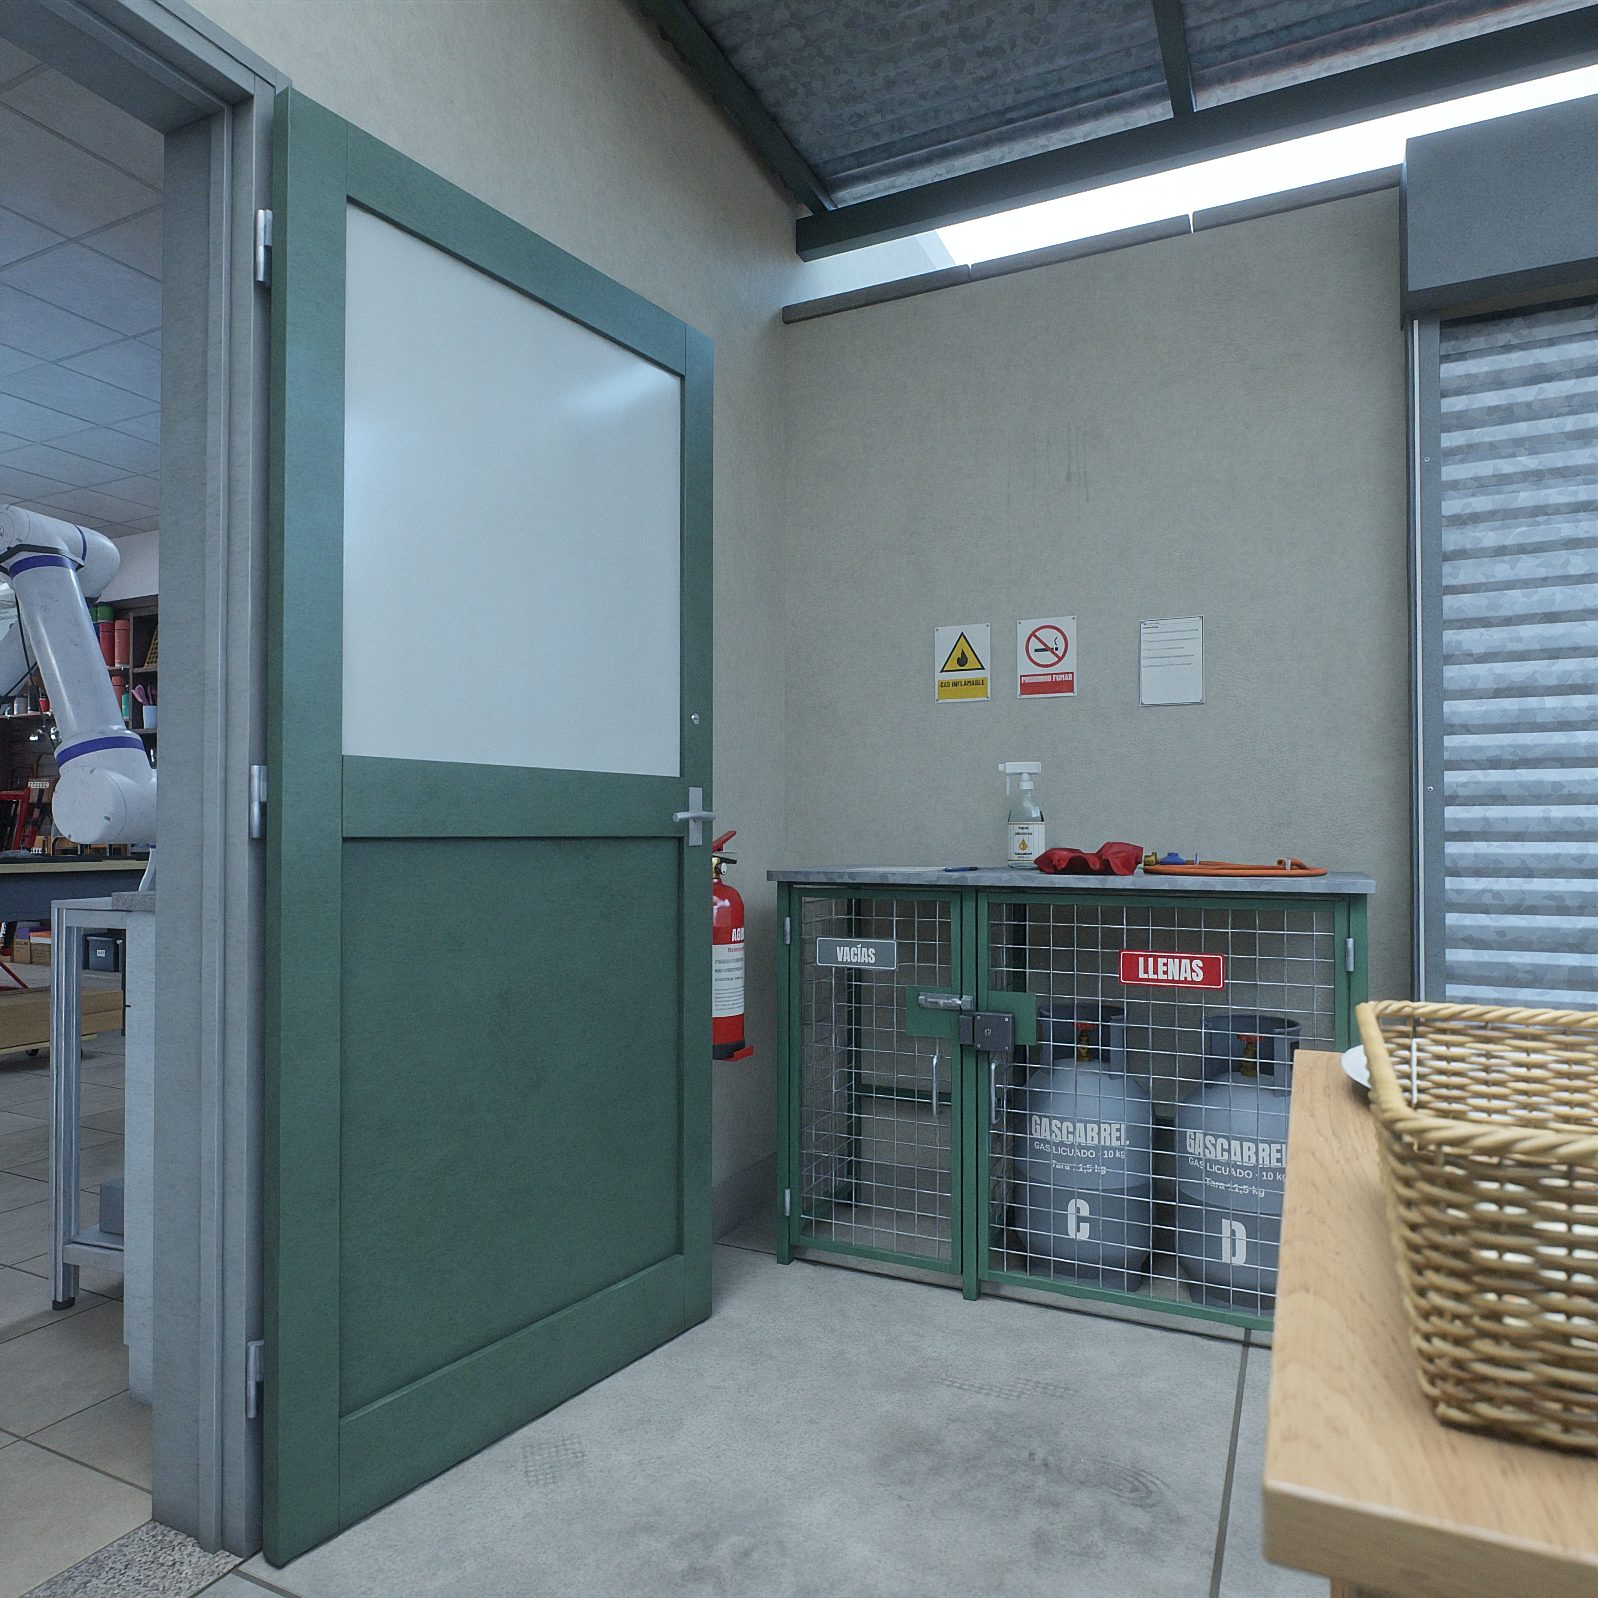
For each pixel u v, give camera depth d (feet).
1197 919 8.317
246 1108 4.863
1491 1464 1.358
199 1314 4.976
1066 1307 7.436
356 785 5.097
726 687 8.898
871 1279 7.898
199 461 5.055
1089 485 8.716
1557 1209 1.353
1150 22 7.953
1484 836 7.369
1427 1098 2.374
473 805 5.660
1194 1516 5.143
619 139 7.554
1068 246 8.748
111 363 16.784
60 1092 7.358
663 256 8.064
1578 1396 1.362
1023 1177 7.812
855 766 9.569
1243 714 8.194
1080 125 9.064
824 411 9.746
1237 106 8.481
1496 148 6.967
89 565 7.700
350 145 5.093
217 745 4.913
